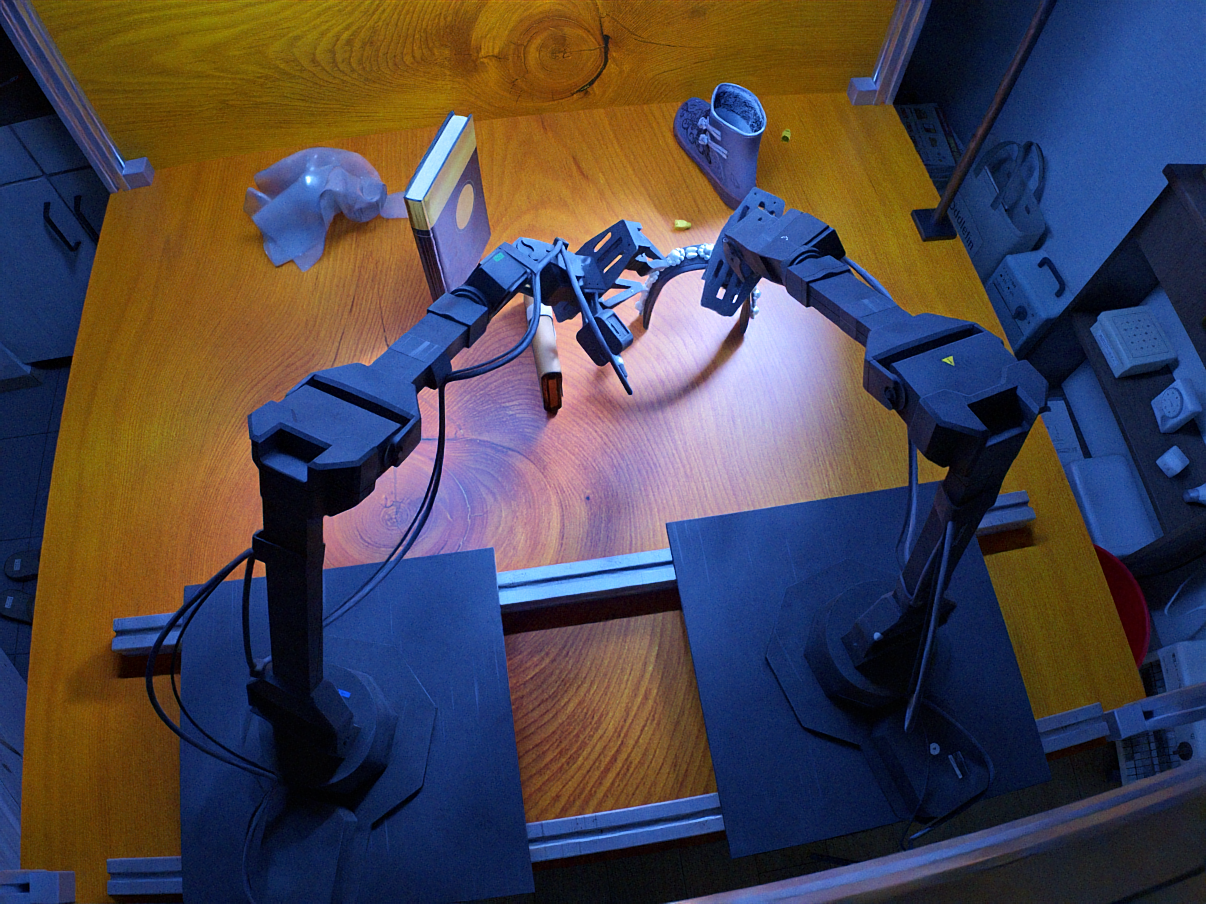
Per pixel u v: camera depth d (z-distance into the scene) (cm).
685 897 142.9
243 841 74.3
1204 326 113.7
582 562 89.8
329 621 71.2
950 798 72.7
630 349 107.7
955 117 220.5
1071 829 12.1
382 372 60.5
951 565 63.3
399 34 110.2
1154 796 12.8
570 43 117.0
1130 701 86.3
